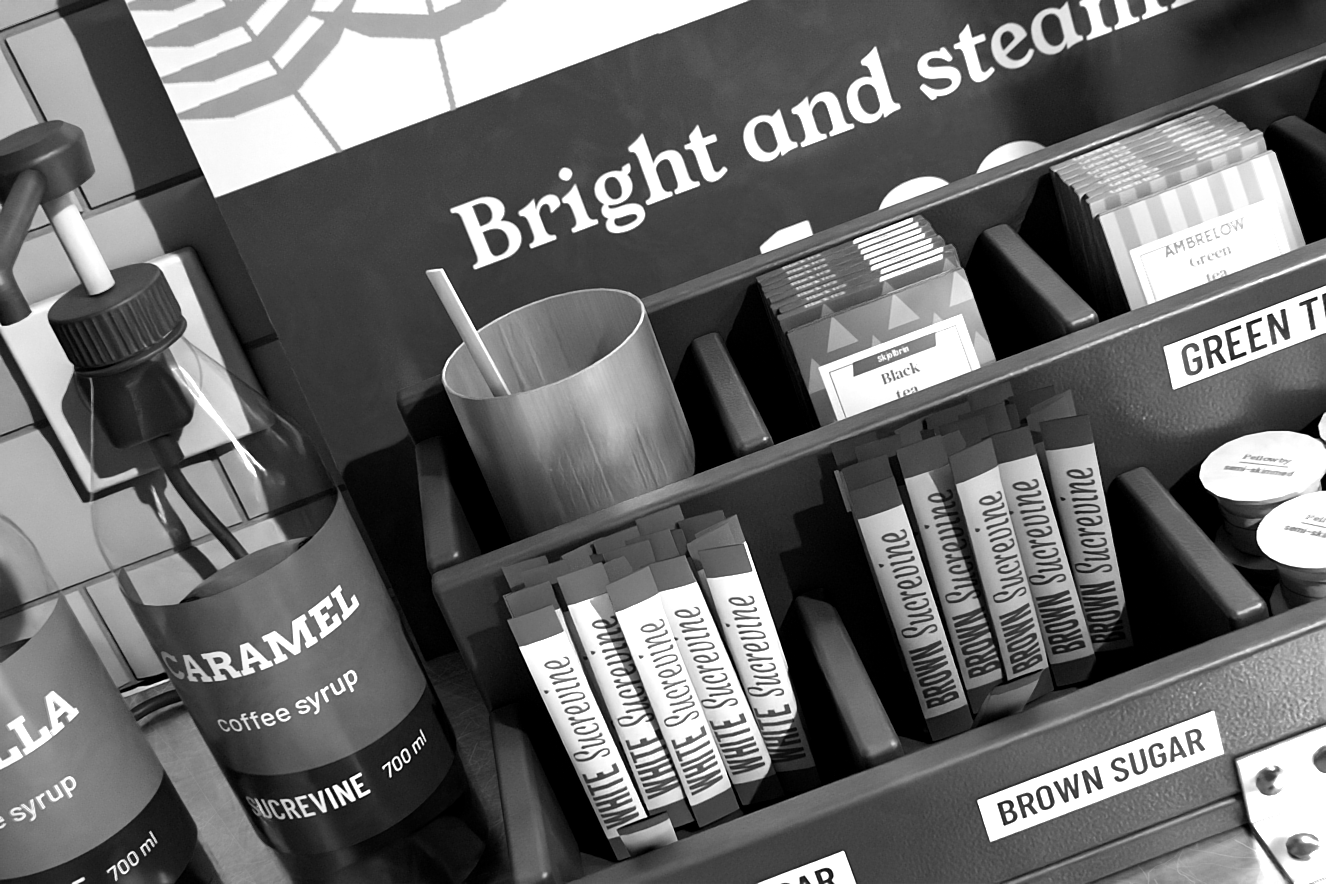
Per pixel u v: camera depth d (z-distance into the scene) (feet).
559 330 2.202
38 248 2.474
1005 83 2.412
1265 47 2.444
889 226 2.232
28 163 1.742
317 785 1.999
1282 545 1.855
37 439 2.587
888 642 2.091
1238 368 2.017
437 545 2.020
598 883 1.756
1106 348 1.979
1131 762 1.782
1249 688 1.769
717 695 1.937
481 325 2.425
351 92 2.299
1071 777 1.777
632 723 1.949
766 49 2.353
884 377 2.109
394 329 2.411
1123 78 2.432
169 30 2.243
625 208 2.398
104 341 1.818
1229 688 1.765
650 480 2.064
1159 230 2.108
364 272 2.379
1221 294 1.978
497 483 2.079
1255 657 1.755
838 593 2.052
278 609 1.909
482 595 1.977
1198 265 2.113
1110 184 2.139
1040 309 2.086
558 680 1.901
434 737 2.083
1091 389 1.997
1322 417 2.019
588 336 2.202
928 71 2.392
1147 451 2.042
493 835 2.207
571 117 2.348
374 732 2.006
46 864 1.984
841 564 2.037
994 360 2.112
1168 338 1.986
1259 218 2.111
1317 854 1.773
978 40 2.387
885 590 1.927
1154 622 2.094
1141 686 1.754
